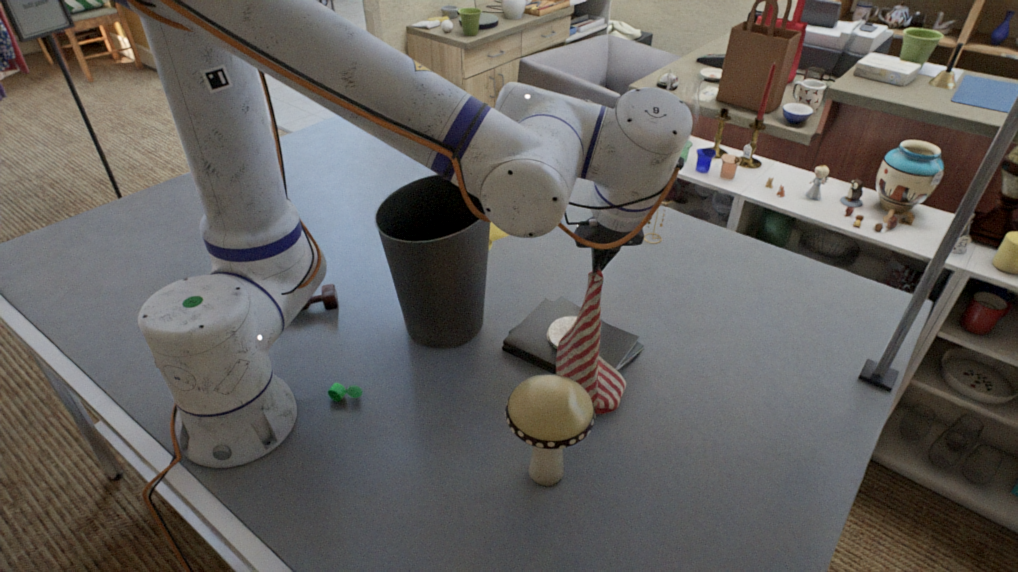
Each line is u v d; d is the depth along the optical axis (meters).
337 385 1.183
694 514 1.015
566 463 1.089
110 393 1.202
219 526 0.991
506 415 0.968
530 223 0.714
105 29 5.124
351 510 1.012
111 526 1.945
